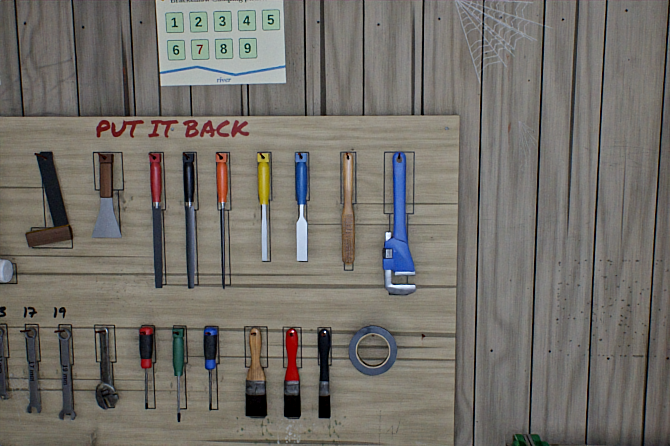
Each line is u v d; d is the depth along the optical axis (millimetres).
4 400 1928
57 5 1790
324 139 1778
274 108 1795
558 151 1769
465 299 1836
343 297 1834
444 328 1830
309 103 1788
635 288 1807
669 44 1719
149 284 1859
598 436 1868
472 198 1798
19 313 1890
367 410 1874
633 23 1716
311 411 1883
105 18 1787
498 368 1858
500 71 1751
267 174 1772
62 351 1885
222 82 1788
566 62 1738
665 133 1749
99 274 1862
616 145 1759
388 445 1884
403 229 1772
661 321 1816
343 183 1791
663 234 1785
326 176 1791
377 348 1848
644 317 1816
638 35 1720
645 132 1751
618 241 1793
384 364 1781
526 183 1786
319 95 1784
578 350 1838
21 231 1858
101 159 1798
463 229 1811
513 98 1758
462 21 1738
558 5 1720
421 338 1837
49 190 1829
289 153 1789
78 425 1926
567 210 1788
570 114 1755
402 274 1780
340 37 1761
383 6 1744
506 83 1754
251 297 1848
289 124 1778
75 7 1788
